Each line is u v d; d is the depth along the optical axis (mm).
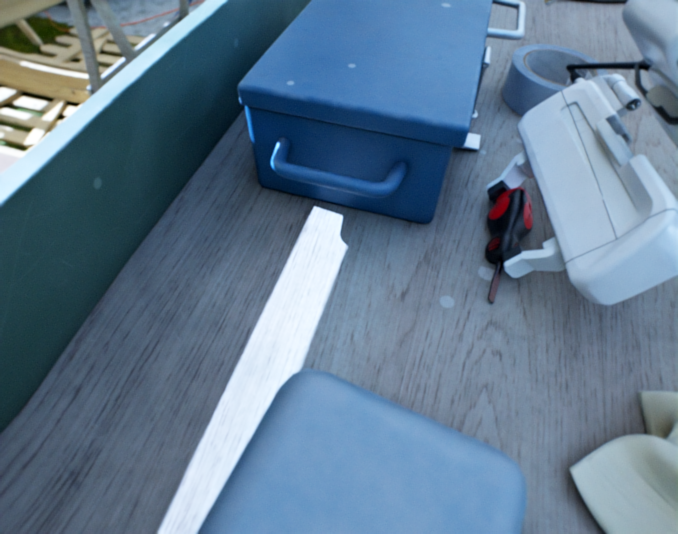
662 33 229
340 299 341
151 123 345
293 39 375
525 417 286
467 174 432
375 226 389
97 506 250
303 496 170
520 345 319
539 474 264
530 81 463
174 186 399
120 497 253
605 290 270
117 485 257
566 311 337
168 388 296
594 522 248
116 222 334
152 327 324
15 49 2349
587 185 301
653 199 247
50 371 301
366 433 185
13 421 279
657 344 319
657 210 243
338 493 171
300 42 372
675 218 239
